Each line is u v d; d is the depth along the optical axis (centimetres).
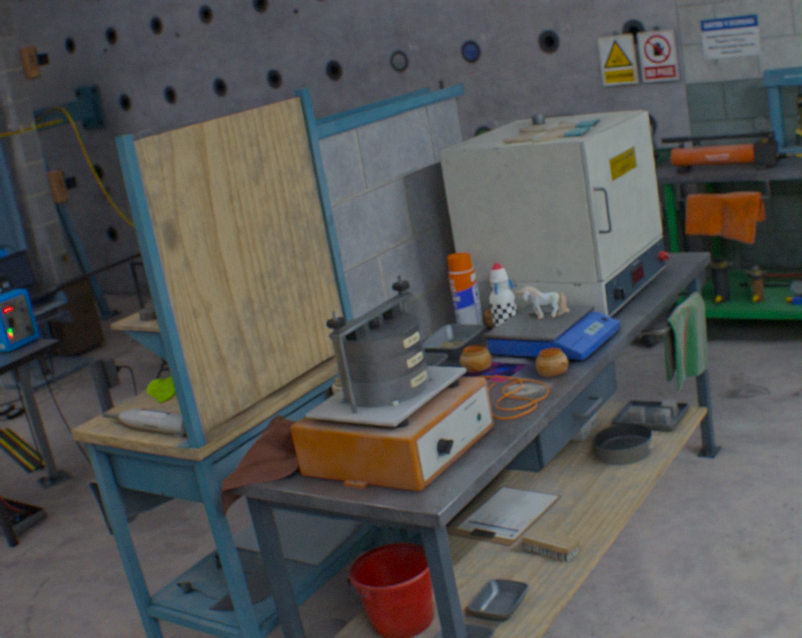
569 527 304.0
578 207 296.3
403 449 214.0
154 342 234.5
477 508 324.1
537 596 270.7
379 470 219.4
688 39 508.4
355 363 222.6
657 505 347.2
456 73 580.5
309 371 279.0
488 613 260.0
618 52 526.4
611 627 283.4
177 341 231.1
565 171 294.8
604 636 279.8
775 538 313.5
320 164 276.7
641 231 327.1
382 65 603.5
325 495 221.1
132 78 711.3
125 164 219.2
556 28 542.0
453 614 217.2
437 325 342.0
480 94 577.1
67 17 727.4
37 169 612.4
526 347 283.6
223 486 234.6
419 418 222.2
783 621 271.4
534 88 559.4
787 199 508.4
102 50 718.5
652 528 333.0
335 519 310.3
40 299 569.3
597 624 286.0
